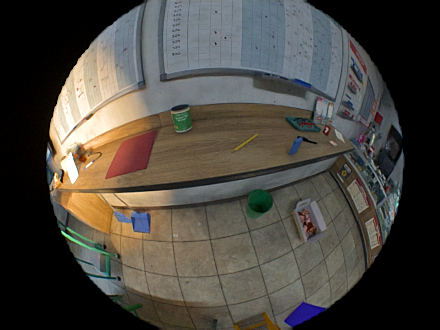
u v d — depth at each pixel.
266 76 0.354
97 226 0.528
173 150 0.353
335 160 1.358
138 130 0.451
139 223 0.942
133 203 0.959
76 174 0.210
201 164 0.312
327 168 1.464
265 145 0.378
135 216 0.923
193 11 0.117
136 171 0.284
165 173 0.286
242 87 0.448
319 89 0.450
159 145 0.373
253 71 0.378
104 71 0.156
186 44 0.245
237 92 0.463
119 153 0.340
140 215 0.947
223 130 0.439
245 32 0.233
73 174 0.189
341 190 1.214
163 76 0.317
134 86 0.296
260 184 1.131
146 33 0.140
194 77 0.375
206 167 0.305
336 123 0.718
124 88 0.280
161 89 0.370
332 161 1.332
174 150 0.353
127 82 0.268
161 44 0.208
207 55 0.303
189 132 0.429
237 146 0.369
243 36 0.249
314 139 0.438
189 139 0.395
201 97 0.449
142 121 0.428
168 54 0.256
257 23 0.190
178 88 0.392
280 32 0.215
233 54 0.314
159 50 0.226
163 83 0.354
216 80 0.405
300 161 0.327
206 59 0.315
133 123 0.415
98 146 0.394
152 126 0.464
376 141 1.076
